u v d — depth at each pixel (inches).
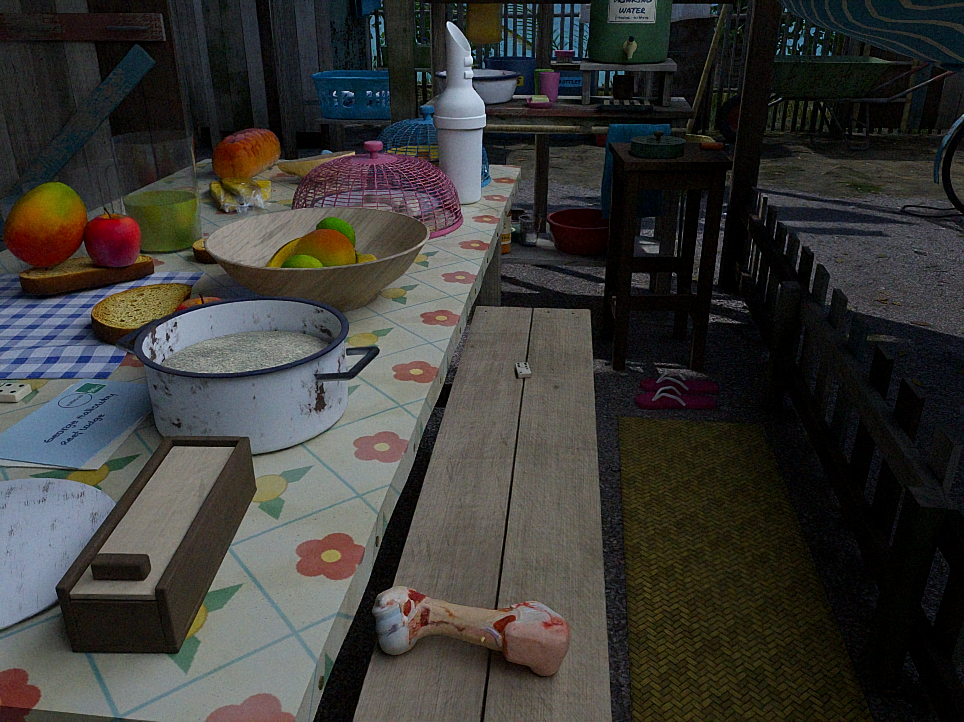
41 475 29.42
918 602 56.53
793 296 91.60
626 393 102.68
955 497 81.90
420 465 87.51
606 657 38.70
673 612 66.93
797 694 59.22
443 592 42.84
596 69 113.70
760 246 114.35
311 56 236.65
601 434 93.41
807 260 94.60
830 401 100.62
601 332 120.50
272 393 29.63
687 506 80.41
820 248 158.03
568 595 42.62
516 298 133.48
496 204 65.09
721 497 81.80
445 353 39.50
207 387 29.07
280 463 30.14
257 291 41.86
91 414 33.22
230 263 40.30
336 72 211.71
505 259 123.24
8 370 37.16
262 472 29.56
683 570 71.69
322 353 30.35
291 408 30.28
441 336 40.99
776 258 104.39
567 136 264.35
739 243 133.32
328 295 41.28
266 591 23.78
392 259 41.14
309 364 30.25
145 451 30.94
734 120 258.20
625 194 98.97
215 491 24.58
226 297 45.92
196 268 50.65
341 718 57.49
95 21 105.93
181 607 21.73
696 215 110.36
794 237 101.74
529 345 71.87
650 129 109.59
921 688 59.82
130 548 22.46
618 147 105.08
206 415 29.57
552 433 57.88
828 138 267.92
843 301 81.56
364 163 57.07
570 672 37.87
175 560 21.65
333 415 32.15
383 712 35.83
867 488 83.38
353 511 27.44
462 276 49.28
